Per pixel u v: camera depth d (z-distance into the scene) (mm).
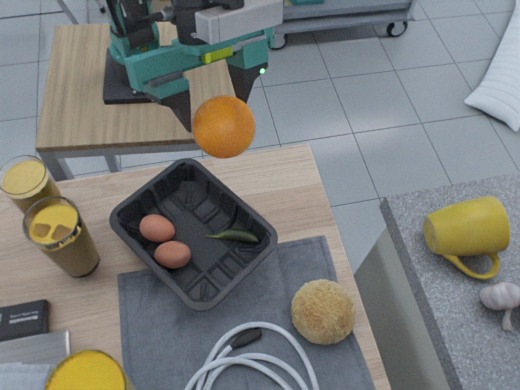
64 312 684
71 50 959
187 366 654
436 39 2365
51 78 916
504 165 1979
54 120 864
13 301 686
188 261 717
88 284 708
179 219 769
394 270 803
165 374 649
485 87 2103
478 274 712
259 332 675
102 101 895
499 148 2025
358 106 2093
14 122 1921
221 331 684
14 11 2266
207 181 760
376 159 1948
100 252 736
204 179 770
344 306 664
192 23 479
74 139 845
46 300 677
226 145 539
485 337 676
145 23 791
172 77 503
